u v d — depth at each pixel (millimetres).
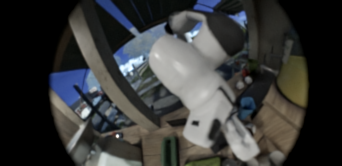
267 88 186
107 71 156
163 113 1635
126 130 399
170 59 90
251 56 401
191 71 88
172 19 214
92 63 115
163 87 2686
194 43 131
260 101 180
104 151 80
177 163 159
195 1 514
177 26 219
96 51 107
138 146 269
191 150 206
